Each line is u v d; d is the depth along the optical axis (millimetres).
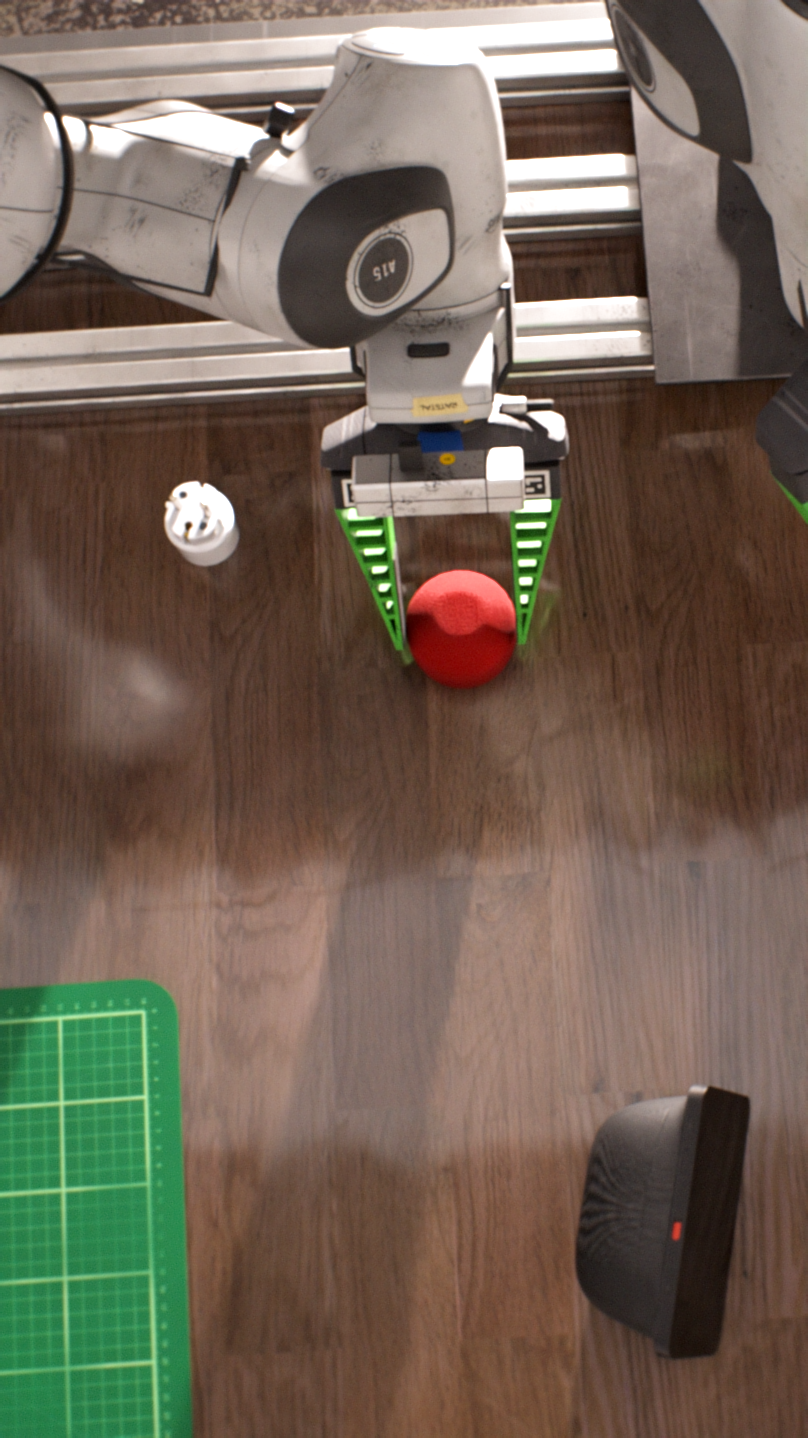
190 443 1245
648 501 1237
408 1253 1105
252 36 1335
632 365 1246
